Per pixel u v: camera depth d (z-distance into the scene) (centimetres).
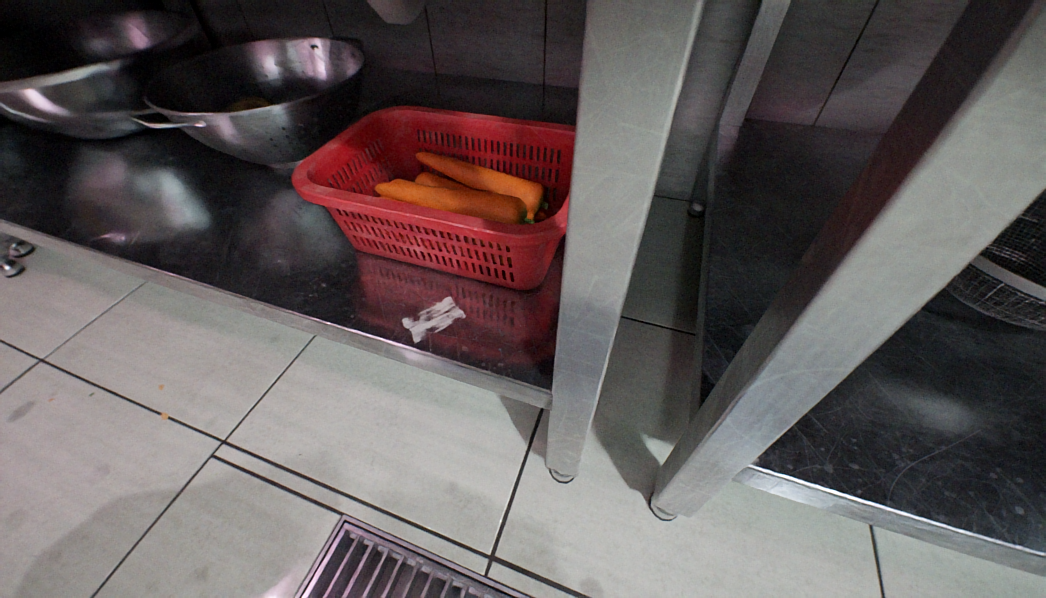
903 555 44.4
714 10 65.7
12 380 63.3
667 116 16.0
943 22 57.6
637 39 14.5
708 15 66.4
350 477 51.9
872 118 68.4
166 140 69.2
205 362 64.7
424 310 41.5
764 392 25.3
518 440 54.5
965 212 14.7
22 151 68.4
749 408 26.9
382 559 45.9
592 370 30.1
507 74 84.4
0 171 64.0
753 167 61.6
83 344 67.8
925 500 30.0
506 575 44.4
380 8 44.1
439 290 43.4
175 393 61.0
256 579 44.8
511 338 38.8
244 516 49.2
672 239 81.5
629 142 17.2
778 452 32.8
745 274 46.4
